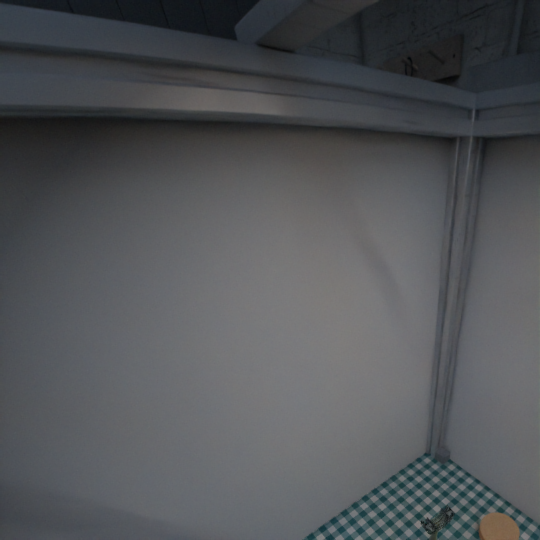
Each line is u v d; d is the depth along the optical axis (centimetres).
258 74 20.4
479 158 38.0
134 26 15.4
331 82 23.2
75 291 22.6
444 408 76.6
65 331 23.6
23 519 28.9
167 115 19.7
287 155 26.9
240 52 18.9
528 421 59.3
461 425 77.2
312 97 23.1
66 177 18.9
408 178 36.7
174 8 63.9
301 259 34.0
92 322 24.5
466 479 85.1
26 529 29.6
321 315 40.5
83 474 30.8
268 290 33.6
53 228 19.9
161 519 41.2
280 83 21.7
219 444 41.1
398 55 88.1
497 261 45.7
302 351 41.9
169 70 17.7
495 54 71.0
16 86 14.1
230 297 31.2
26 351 22.5
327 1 14.7
